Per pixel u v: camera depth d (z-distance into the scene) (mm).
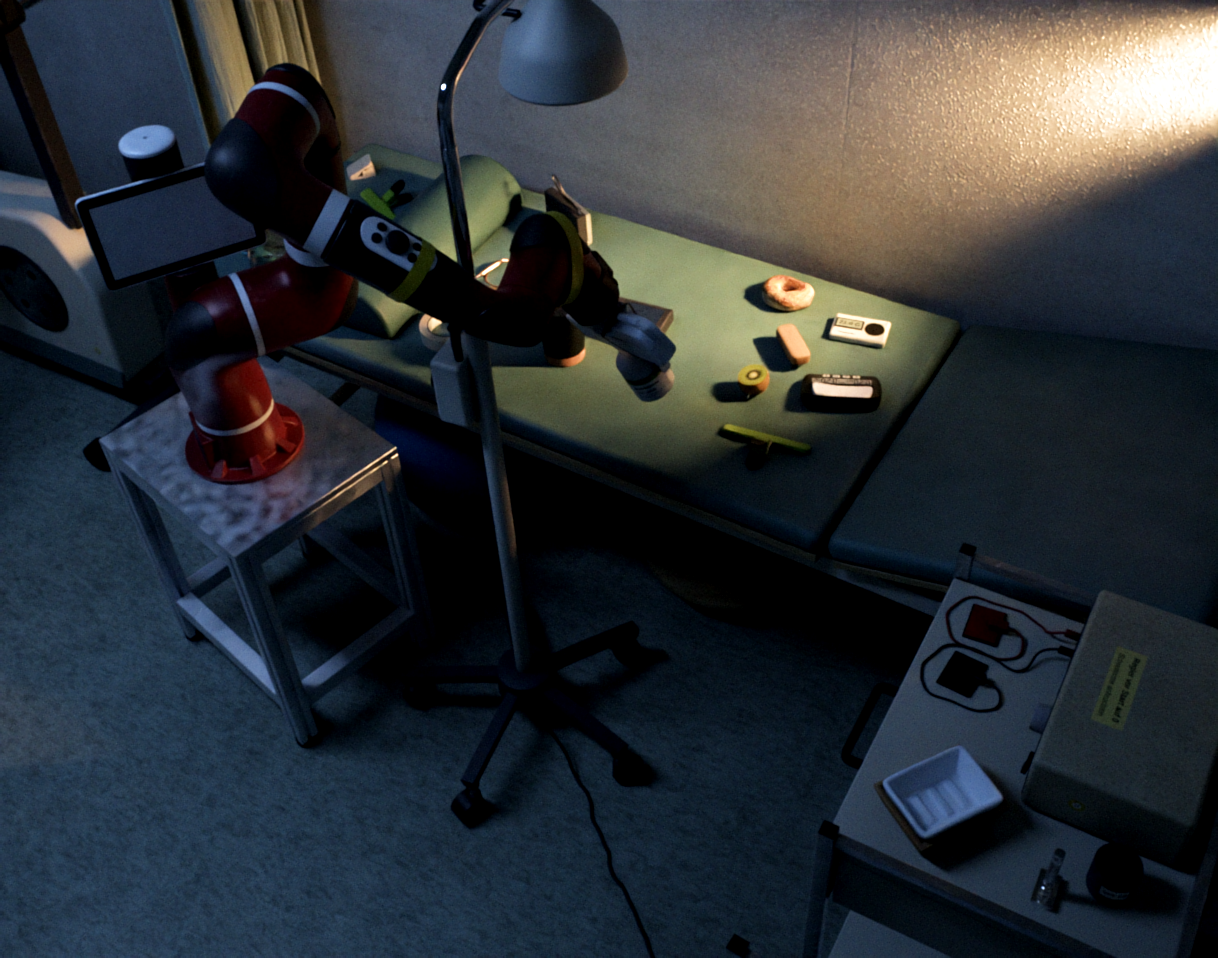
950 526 1994
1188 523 1877
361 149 2938
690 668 2652
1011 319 2398
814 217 2491
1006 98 2136
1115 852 1463
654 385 2037
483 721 2589
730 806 2426
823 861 1534
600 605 2780
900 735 1644
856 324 2379
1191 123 2002
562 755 2524
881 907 1576
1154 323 2248
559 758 2520
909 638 2674
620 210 2748
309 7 2865
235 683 2689
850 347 2363
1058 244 2251
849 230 2467
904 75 2208
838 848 1505
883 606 2736
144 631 2799
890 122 2278
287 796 2494
